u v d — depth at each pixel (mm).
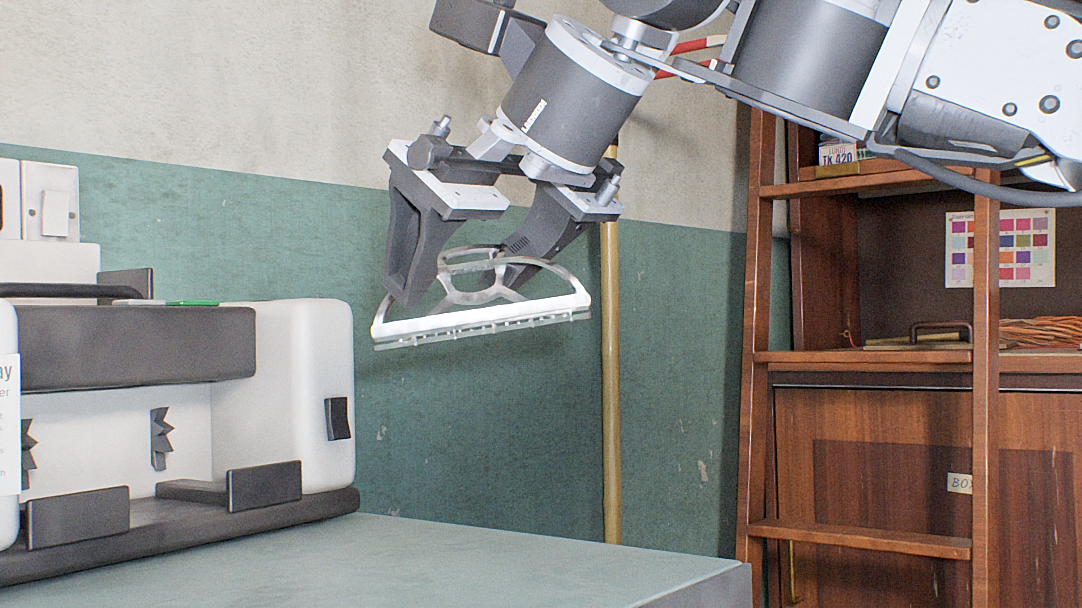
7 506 531
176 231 1003
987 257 1508
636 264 1636
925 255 2165
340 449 706
